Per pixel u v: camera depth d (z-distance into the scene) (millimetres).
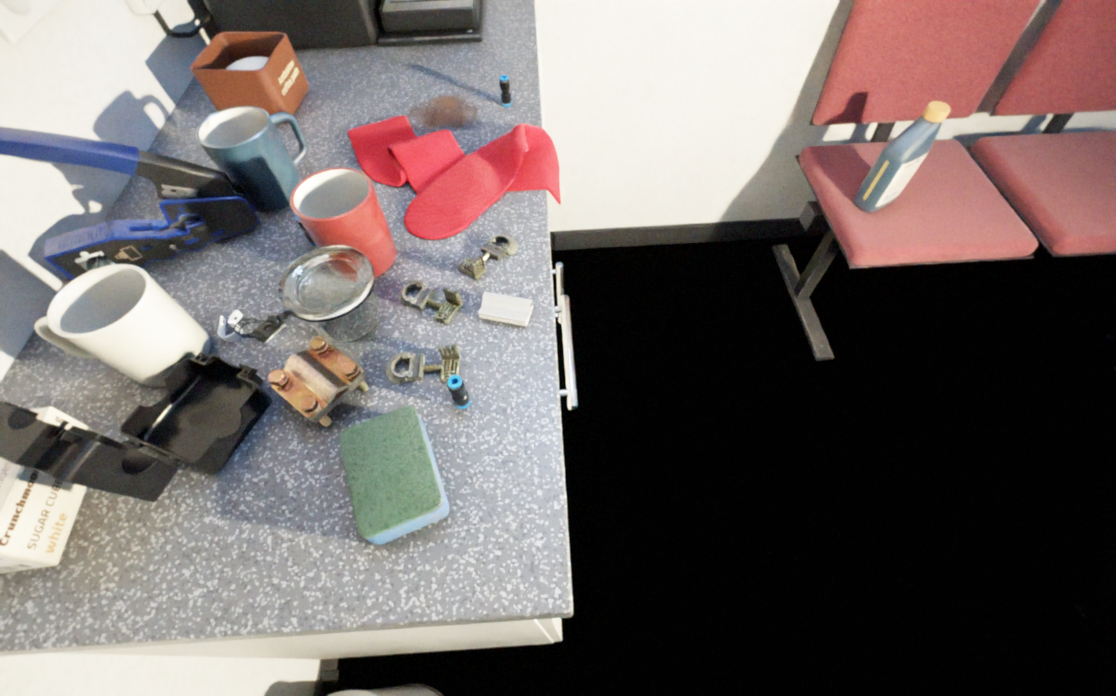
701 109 1373
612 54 1235
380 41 795
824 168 1317
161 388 468
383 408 453
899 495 1297
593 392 1474
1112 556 1210
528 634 726
